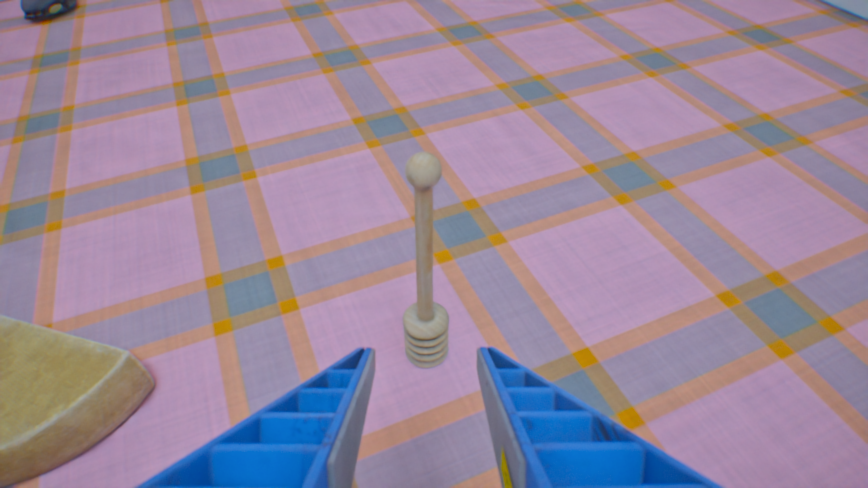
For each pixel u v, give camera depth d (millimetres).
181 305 280
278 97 428
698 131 379
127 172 363
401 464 218
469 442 223
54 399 209
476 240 308
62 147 387
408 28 513
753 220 313
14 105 433
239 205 335
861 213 315
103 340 265
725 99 409
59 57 494
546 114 399
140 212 333
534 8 540
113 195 346
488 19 523
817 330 257
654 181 341
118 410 224
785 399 232
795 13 520
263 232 317
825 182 336
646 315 267
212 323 271
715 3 540
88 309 279
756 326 260
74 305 281
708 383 239
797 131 377
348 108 413
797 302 270
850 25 499
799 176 341
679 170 348
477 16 529
